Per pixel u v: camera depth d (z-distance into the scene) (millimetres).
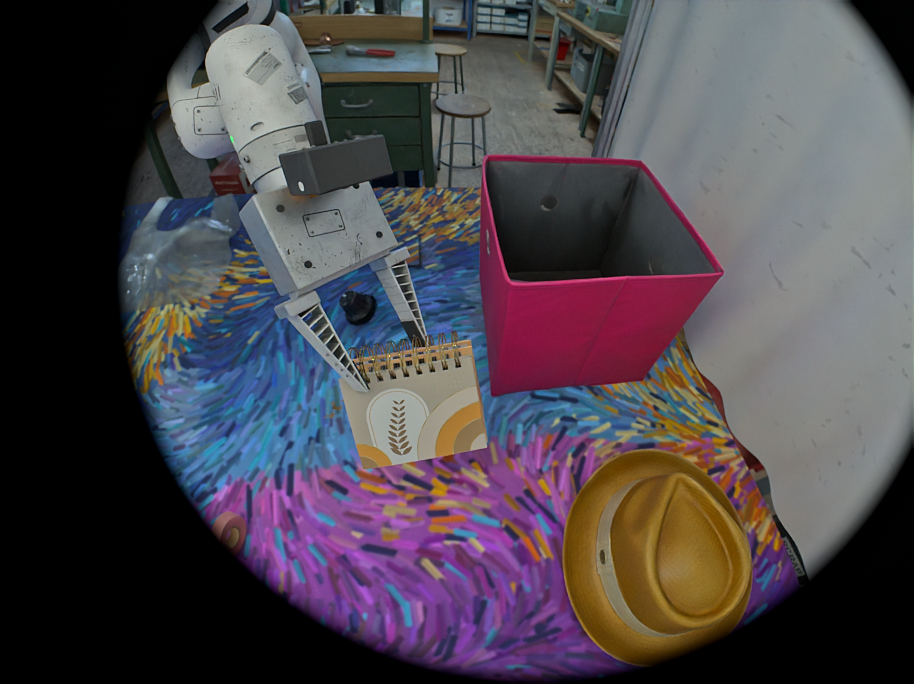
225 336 563
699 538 370
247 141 264
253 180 276
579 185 622
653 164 780
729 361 597
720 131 583
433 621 357
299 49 648
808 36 406
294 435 479
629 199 654
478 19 5013
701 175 636
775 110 478
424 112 1372
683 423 581
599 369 565
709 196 620
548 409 568
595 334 484
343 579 370
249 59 252
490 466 496
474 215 887
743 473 531
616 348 520
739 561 353
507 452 513
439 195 925
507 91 3664
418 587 381
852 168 374
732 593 332
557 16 3431
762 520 481
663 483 415
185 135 289
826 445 434
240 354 546
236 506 396
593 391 602
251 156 267
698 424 583
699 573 342
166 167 1213
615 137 928
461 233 833
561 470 506
